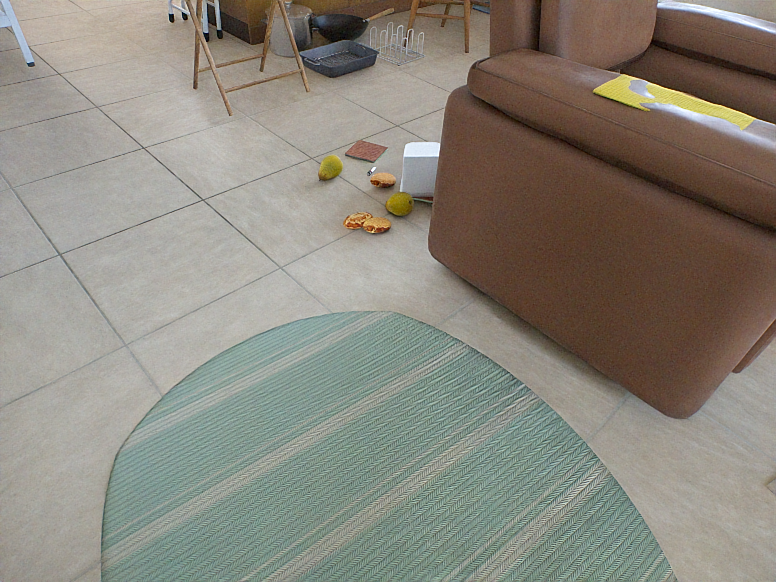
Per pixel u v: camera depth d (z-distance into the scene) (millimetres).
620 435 1143
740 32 1280
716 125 818
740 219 825
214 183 1802
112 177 1798
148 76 2448
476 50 2942
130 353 1242
